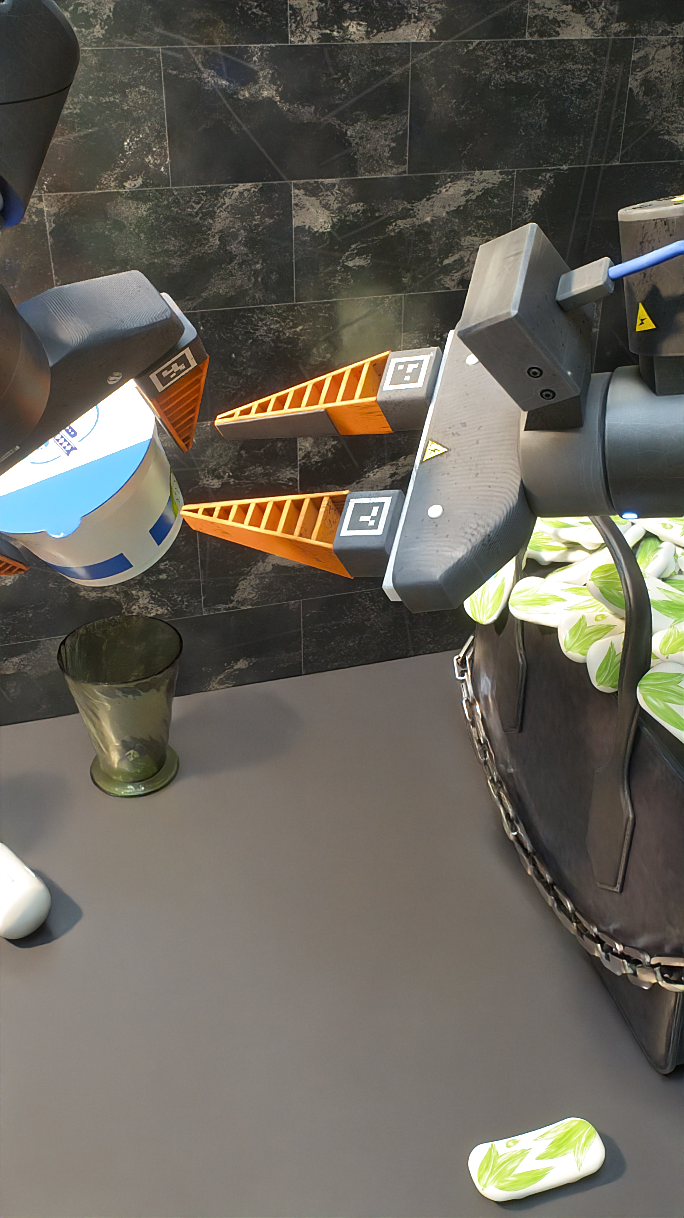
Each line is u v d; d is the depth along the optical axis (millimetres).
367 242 772
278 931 697
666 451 367
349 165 742
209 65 686
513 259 344
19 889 672
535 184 787
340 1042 625
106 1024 636
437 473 411
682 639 568
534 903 717
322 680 939
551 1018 639
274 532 434
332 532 435
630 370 385
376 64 715
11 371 302
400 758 847
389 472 871
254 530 440
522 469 393
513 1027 634
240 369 792
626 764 577
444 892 726
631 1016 618
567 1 730
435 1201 545
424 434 436
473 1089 599
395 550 410
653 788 559
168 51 676
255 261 756
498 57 735
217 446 817
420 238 782
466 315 345
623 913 608
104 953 681
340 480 861
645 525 654
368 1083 603
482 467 404
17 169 271
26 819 787
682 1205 544
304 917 707
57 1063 614
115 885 731
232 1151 568
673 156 807
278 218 746
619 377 383
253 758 847
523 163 776
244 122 709
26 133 271
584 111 770
